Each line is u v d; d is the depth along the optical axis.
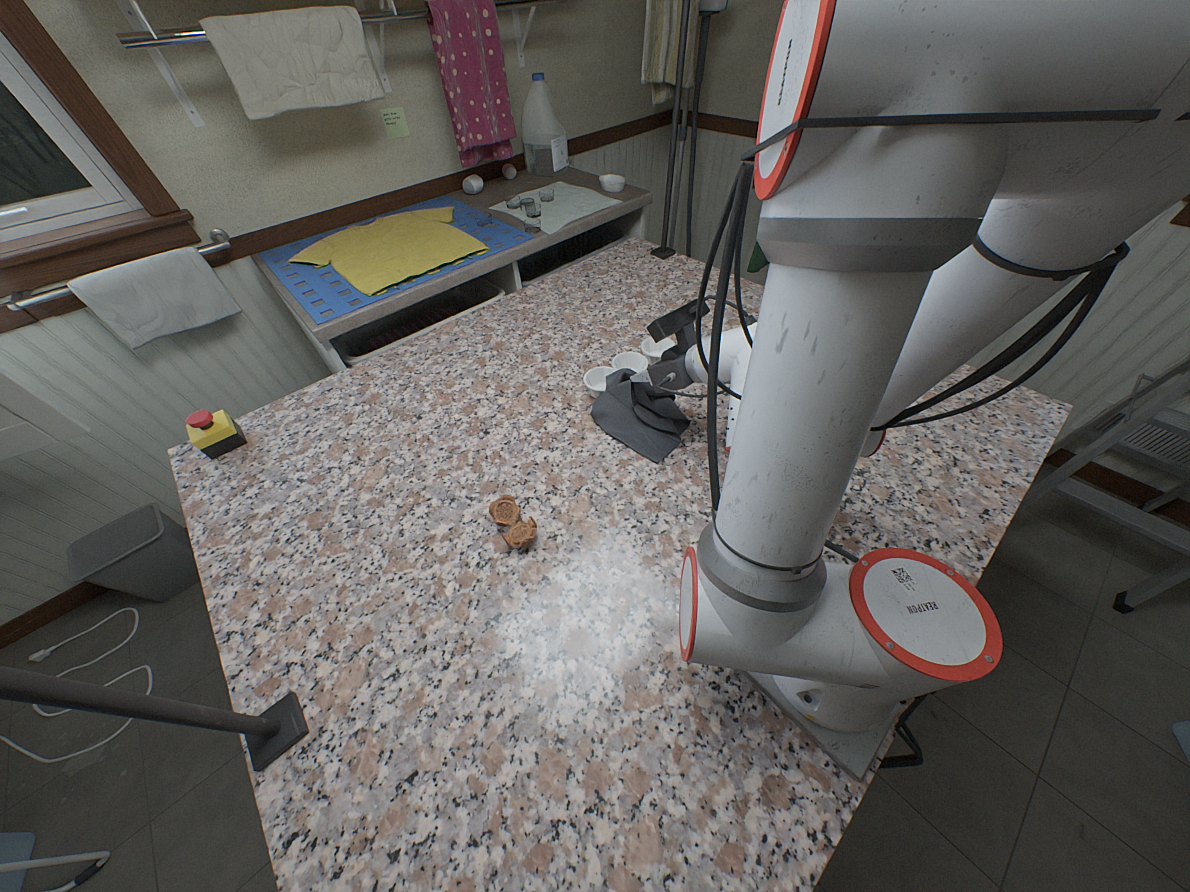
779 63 0.233
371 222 1.394
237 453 0.837
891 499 0.694
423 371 0.985
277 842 0.451
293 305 1.056
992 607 1.343
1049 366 1.542
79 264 1.060
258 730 0.480
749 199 2.030
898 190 0.193
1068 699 1.173
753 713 0.506
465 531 0.693
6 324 1.037
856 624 0.360
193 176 1.116
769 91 0.251
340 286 1.105
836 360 0.246
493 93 1.297
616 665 0.548
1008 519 0.660
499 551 0.666
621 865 0.426
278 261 1.234
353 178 1.352
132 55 0.953
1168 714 1.140
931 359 0.359
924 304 0.337
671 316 0.628
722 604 0.365
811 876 0.415
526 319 1.113
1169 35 0.157
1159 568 1.400
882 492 0.704
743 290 1.156
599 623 0.585
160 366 1.287
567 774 0.476
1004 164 0.196
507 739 0.501
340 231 1.337
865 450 0.529
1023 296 0.285
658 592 0.610
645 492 0.727
